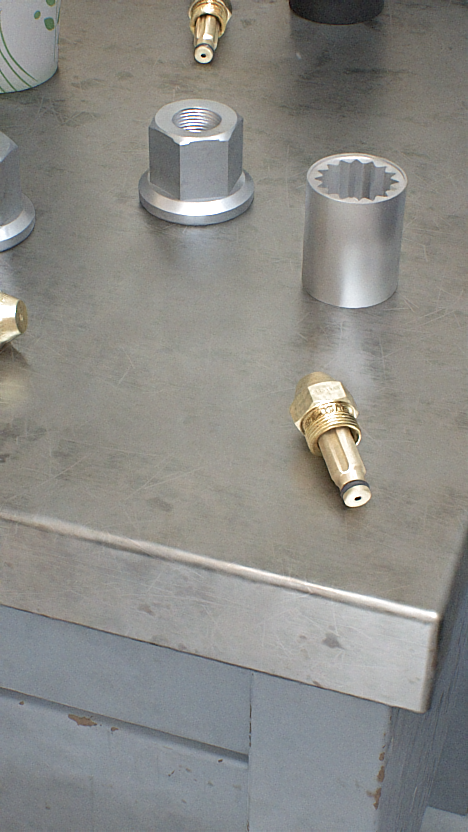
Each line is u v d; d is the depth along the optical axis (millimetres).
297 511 466
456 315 549
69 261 576
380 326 543
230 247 584
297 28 739
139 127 659
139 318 547
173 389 514
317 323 545
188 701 566
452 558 451
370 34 734
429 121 665
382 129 659
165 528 460
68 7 757
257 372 522
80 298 556
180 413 504
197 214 593
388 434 496
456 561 451
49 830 651
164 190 600
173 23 743
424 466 483
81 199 611
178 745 587
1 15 656
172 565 454
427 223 598
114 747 598
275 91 687
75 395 511
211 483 476
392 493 473
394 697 457
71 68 704
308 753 527
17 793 641
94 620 482
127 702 578
